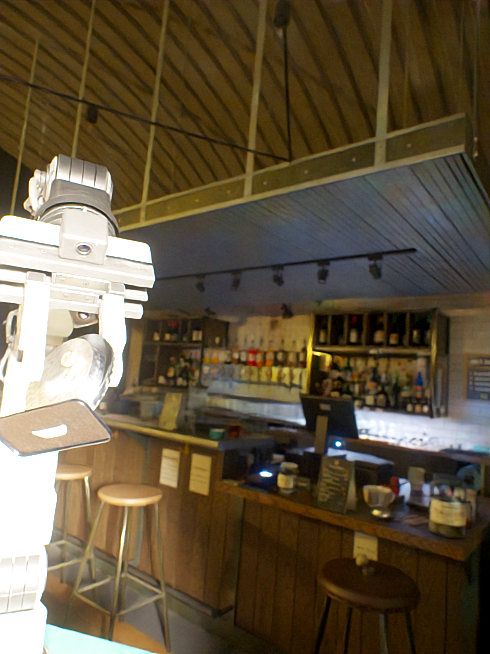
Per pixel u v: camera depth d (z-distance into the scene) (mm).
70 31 3780
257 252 3039
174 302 5415
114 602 1989
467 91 3280
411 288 3709
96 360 268
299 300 4637
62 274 324
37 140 5383
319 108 3847
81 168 409
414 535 1595
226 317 6034
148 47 3753
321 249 2857
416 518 1814
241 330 5841
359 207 2154
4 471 630
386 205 2103
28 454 276
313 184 1886
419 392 4072
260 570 2258
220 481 2184
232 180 2185
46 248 320
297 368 4692
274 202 2175
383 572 1496
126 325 7173
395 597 1332
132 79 4122
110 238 358
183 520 2624
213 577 2432
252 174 2109
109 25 3632
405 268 3133
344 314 4477
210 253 3157
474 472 2534
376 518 1740
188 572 2545
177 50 3716
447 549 1524
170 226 2652
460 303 4235
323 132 4000
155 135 4755
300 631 2080
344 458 2518
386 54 1762
